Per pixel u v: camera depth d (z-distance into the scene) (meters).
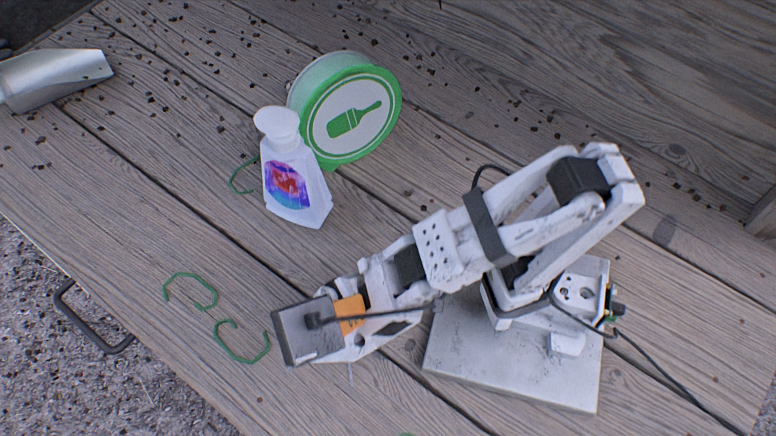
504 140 0.739
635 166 0.719
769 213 0.630
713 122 0.641
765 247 0.658
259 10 0.871
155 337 0.599
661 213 0.682
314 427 0.553
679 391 0.574
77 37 0.840
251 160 0.716
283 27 0.851
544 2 0.673
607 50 0.664
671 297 0.625
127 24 0.854
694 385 0.574
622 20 0.625
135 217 0.676
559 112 0.765
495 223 0.424
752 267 0.644
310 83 0.635
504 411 0.561
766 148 0.621
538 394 0.552
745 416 0.558
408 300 0.430
